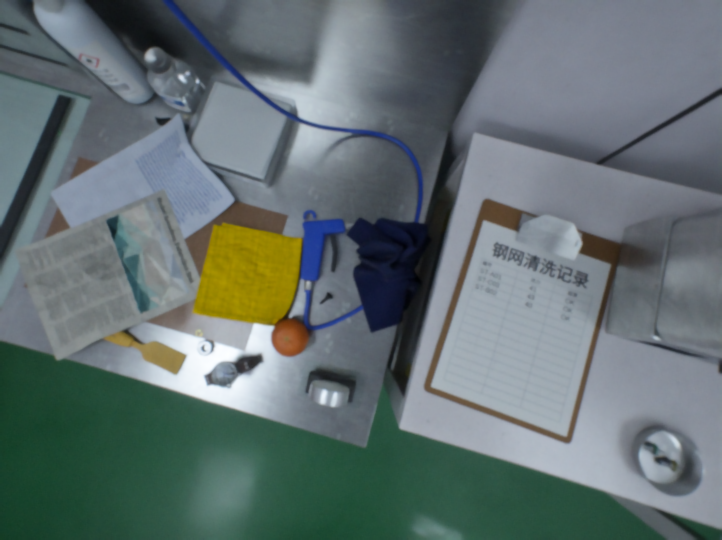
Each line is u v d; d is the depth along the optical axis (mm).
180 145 610
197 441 1329
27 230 643
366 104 637
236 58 611
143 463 1318
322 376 559
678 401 510
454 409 508
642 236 490
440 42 451
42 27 527
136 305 606
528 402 505
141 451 1324
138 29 612
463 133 672
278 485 1307
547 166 560
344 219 630
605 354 519
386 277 581
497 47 456
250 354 597
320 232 603
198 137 618
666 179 637
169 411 1344
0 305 624
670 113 487
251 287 607
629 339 493
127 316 600
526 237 536
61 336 601
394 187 638
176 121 640
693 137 520
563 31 409
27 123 672
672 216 454
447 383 509
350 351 598
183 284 612
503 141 566
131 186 637
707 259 391
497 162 561
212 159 612
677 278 419
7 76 685
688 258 413
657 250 459
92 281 612
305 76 605
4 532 1289
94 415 1343
